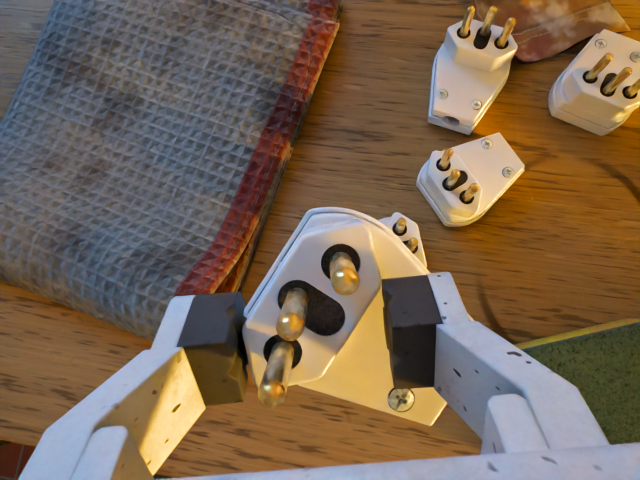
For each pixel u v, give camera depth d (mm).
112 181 299
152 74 310
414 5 311
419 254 248
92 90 313
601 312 265
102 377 290
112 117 309
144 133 305
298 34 300
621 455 52
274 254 292
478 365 77
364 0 315
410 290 93
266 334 95
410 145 294
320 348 95
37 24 340
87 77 314
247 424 275
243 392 95
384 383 112
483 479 51
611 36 273
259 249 293
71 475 65
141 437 80
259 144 289
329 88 307
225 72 301
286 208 296
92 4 320
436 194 264
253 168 287
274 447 272
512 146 287
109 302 267
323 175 298
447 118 292
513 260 275
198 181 290
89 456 67
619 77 236
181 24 310
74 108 312
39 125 314
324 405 273
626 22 293
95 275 268
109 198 294
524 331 268
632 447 54
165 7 313
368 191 292
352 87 305
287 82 295
